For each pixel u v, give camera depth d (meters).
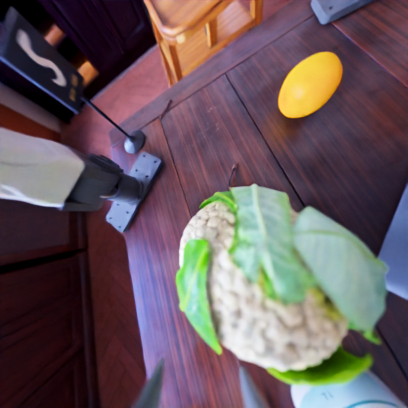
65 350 0.958
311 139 0.189
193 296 0.093
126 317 1.063
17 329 0.812
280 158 0.200
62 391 0.874
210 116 0.257
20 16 0.142
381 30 0.181
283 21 0.236
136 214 0.283
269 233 0.078
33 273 0.946
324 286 0.067
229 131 0.238
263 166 0.207
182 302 0.112
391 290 0.127
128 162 0.320
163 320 0.223
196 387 0.189
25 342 0.813
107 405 0.994
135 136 0.309
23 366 0.776
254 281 0.072
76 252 1.418
